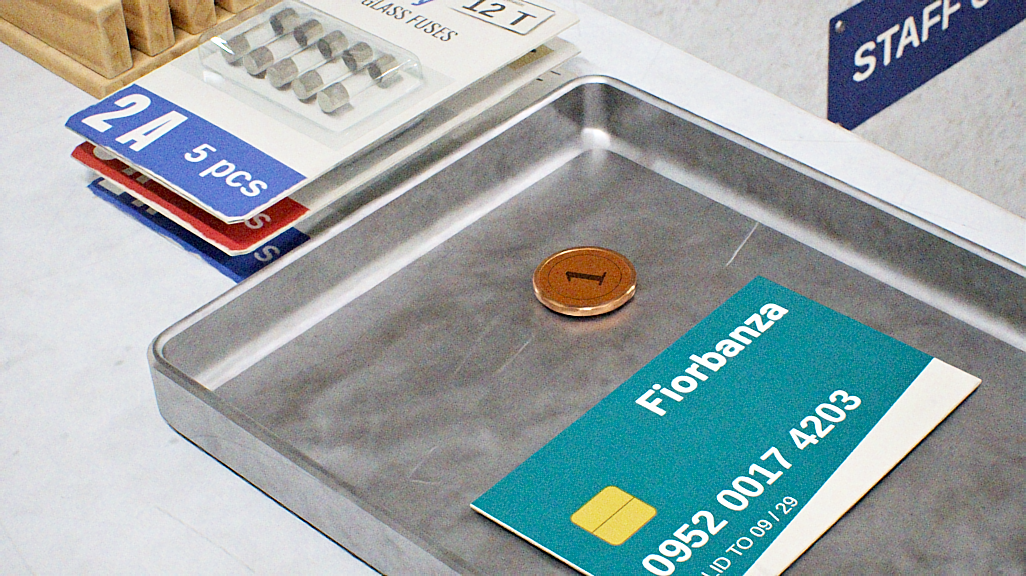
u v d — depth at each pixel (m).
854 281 0.429
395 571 0.367
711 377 0.405
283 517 0.388
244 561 0.380
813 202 0.437
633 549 0.369
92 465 0.402
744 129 0.480
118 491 0.396
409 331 0.425
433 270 0.440
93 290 0.447
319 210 0.464
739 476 0.382
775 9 0.917
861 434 0.389
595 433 0.394
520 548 0.374
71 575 0.379
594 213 0.453
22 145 0.493
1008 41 1.072
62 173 0.483
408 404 0.407
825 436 0.389
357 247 0.434
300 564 0.378
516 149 0.460
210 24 0.518
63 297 0.445
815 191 0.435
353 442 0.399
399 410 0.406
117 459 0.403
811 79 0.960
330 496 0.371
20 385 0.423
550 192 0.460
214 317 0.411
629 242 0.444
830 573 0.364
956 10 1.022
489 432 0.399
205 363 0.415
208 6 0.515
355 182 0.455
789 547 0.368
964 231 0.445
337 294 0.434
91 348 0.431
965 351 0.409
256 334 0.422
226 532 0.386
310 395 0.411
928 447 0.388
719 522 0.373
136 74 0.508
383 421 0.403
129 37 0.512
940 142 1.065
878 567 0.365
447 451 0.396
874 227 0.428
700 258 0.438
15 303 0.445
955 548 0.367
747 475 0.383
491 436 0.398
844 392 0.399
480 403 0.406
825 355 0.408
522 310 0.428
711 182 0.456
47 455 0.405
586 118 0.473
